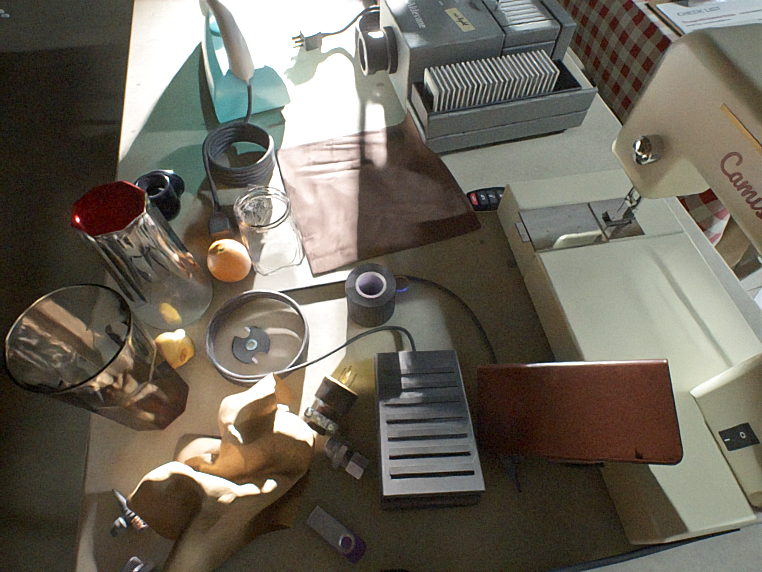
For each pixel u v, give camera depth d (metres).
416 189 0.632
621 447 0.379
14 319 1.342
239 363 0.498
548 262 0.496
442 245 0.584
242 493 0.370
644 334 0.451
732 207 0.344
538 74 0.619
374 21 0.828
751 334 0.452
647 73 0.876
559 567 0.398
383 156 0.666
